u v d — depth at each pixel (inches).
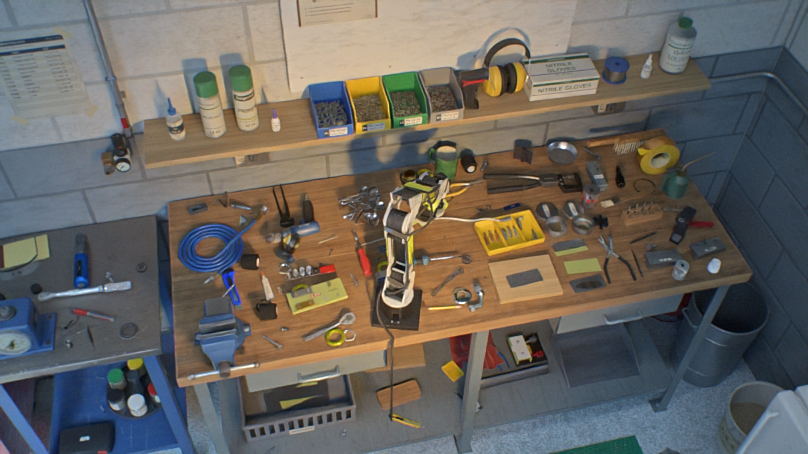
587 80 98.26
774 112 115.15
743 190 125.76
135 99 93.13
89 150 97.02
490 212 105.41
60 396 116.55
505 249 100.48
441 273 98.49
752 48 110.05
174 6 85.61
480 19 94.50
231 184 106.37
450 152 108.79
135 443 111.92
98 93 91.39
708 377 126.78
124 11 84.73
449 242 101.83
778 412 91.13
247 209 104.68
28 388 117.76
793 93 109.91
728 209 130.61
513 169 110.85
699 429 124.61
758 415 120.35
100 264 100.96
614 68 100.37
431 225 103.69
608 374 122.47
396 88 98.80
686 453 121.91
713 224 103.87
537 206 105.82
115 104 90.65
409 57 96.21
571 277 98.46
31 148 94.92
